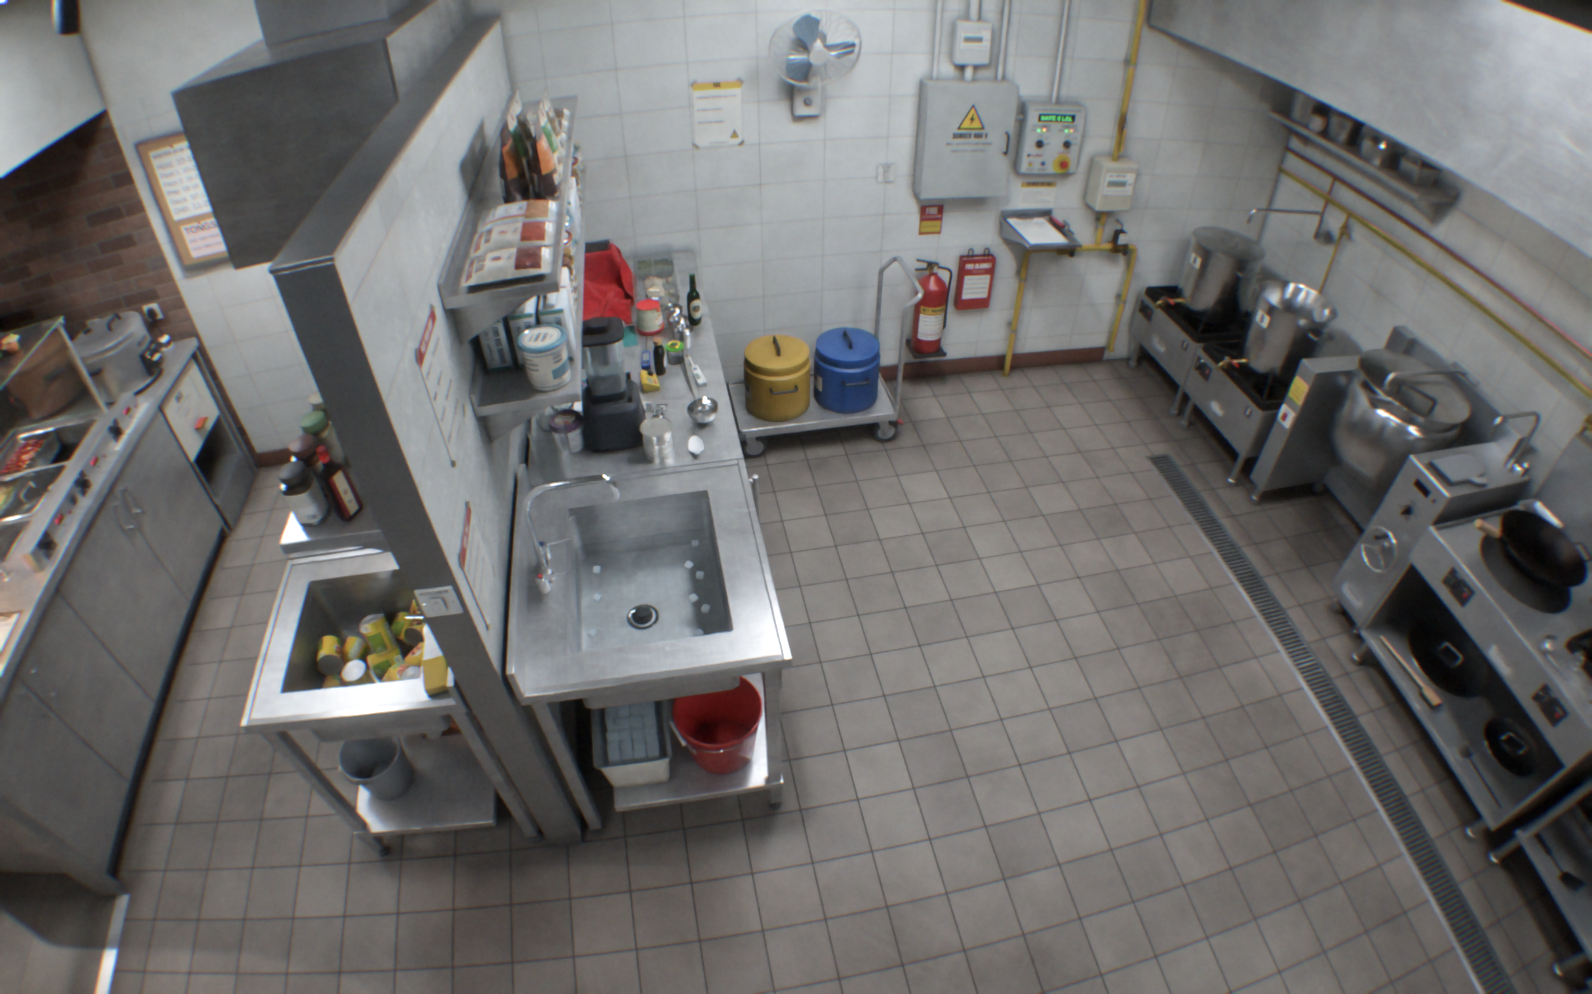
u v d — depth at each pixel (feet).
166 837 8.063
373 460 4.494
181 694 9.629
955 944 7.506
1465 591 7.562
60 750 7.048
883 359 14.322
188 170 9.407
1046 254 13.315
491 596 6.265
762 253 12.465
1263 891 7.599
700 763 8.234
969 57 10.482
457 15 8.115
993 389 14.427
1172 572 11.116
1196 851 8.040
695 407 8.676
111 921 7.177
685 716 8.343
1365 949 6.930
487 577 6.224
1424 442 8.805
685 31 9.843
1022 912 7.711
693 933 7.661
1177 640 10.221
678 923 7.739
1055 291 13.889
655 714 8.342
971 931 7.597
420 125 5.280
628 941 7.587
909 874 8.095
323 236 3.780
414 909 7.725
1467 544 7.880
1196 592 10.823
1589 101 4.491
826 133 11.238
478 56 7.700
